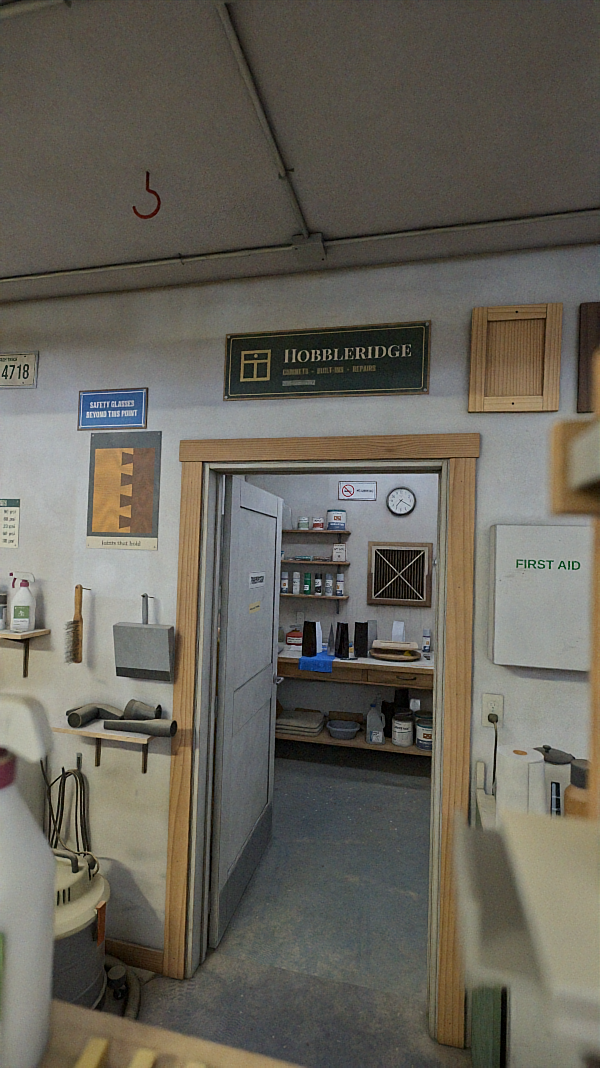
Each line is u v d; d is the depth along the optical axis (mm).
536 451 1797
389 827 3206
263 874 2699
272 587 2969
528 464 1801
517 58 1137
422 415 1893
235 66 1176
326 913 2420
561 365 1788
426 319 1902
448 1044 1777
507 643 1655
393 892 2586
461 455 1835
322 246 1782
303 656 4086
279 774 3927
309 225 1736
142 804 2101
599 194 1549
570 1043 124
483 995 1475
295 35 1101
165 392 2144
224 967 2088
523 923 155
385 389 1924
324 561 4604
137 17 1074
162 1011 1880
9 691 2271
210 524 2109
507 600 1659
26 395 2306
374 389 1934
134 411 2169
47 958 350
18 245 1903
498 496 1821
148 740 1899
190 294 2133
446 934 1792
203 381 2105
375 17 1059
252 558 2571
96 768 2156
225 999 1939
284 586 4693
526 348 1808
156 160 1467
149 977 2025
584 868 174
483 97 1235
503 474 1820
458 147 1388
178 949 2022
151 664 2038
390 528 4627
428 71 1174
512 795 1338
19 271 2083
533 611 1640
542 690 1765
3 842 333
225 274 2059
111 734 1923
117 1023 377
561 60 1138
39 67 1193
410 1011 1911
